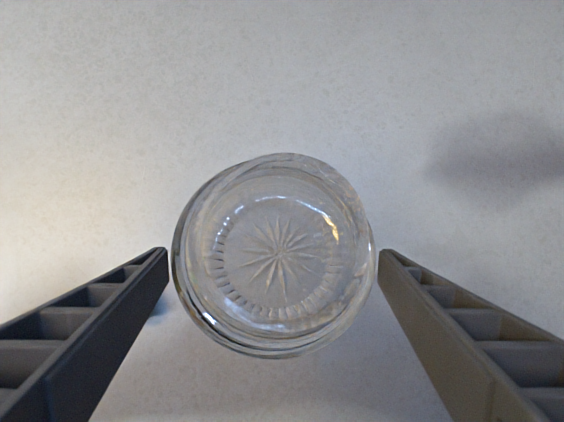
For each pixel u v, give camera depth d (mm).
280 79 337
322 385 308
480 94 348
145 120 324
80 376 84
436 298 117
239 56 337
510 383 71
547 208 339
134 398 297
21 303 300
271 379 305
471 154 340
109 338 98
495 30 357
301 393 306
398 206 330
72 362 80
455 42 353
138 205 315
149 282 130
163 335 304
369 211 328
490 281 328
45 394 73
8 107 317
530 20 361
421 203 332
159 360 301
